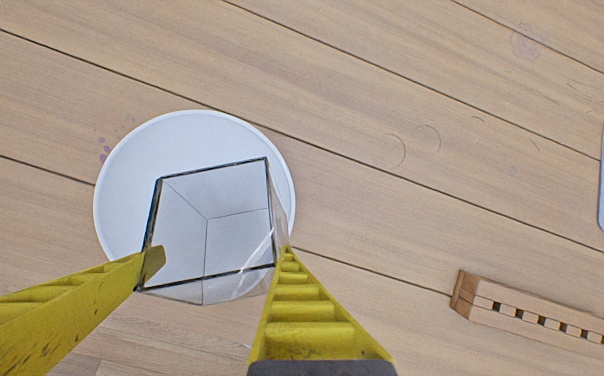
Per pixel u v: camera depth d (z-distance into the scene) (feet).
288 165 1.317
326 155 1.346
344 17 1.372
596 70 1.609
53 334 0.299
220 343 3.574
